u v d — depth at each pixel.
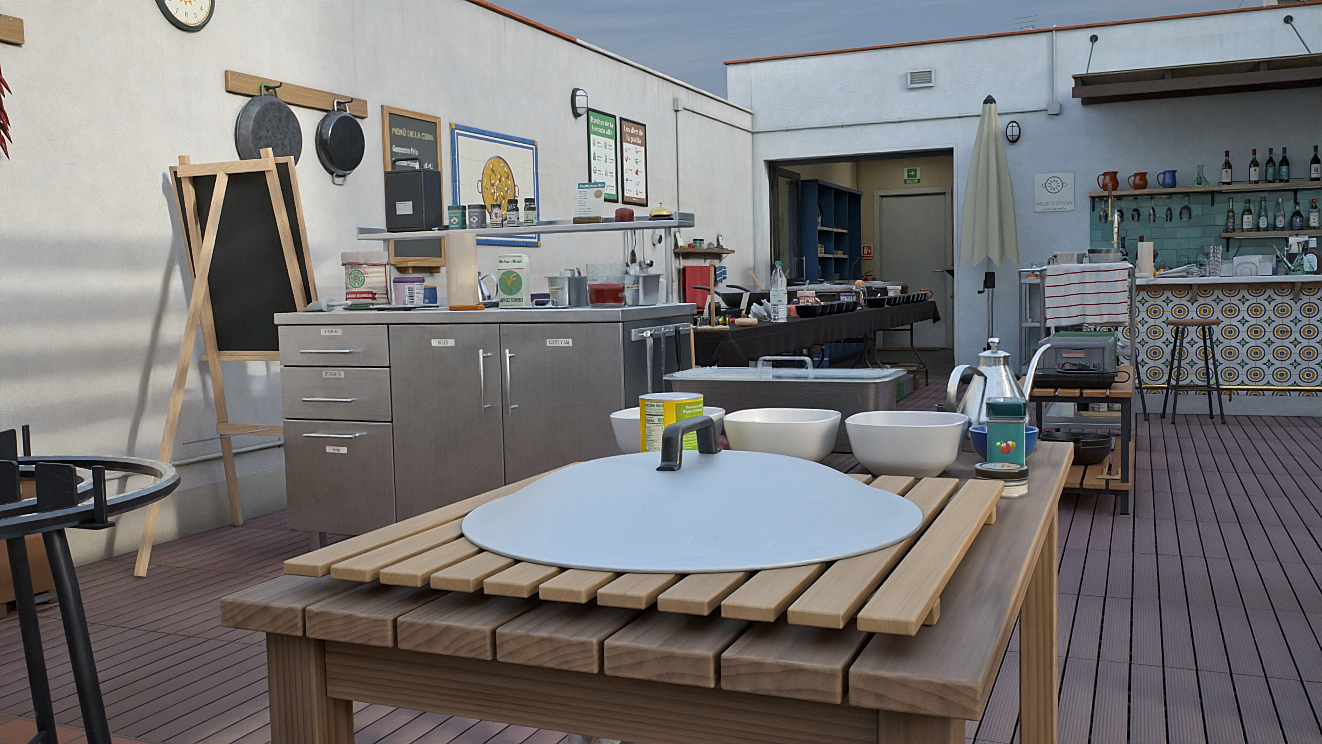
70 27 4.045
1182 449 6.136
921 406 8.431
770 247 11.340
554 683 0.810
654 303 3.691
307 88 5.159
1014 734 2.446
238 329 4.463
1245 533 4.160
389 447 3.697
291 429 3.849
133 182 4.302
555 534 0.883
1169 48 9.659
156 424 4.409
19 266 3.865
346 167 5.363
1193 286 7.460
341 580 0.920
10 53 3.831
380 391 3.694
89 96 4.120
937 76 10.420
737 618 0.738
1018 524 1.066
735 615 0.738
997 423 1.278
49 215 3.971
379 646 0.822
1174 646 2.931
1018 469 1.191
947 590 0.849
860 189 15.285
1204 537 4.113
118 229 4.240
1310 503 4.662
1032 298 10.241
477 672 0.835
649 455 1.048
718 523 0.863
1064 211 10.081
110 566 4.065
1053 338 5.338
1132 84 8.376
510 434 3.516
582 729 0.804
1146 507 4.656
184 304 4.534
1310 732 2.371
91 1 4.125
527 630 0.775
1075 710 2.521
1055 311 6.046
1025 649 1.548
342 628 0.832
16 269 3.855
